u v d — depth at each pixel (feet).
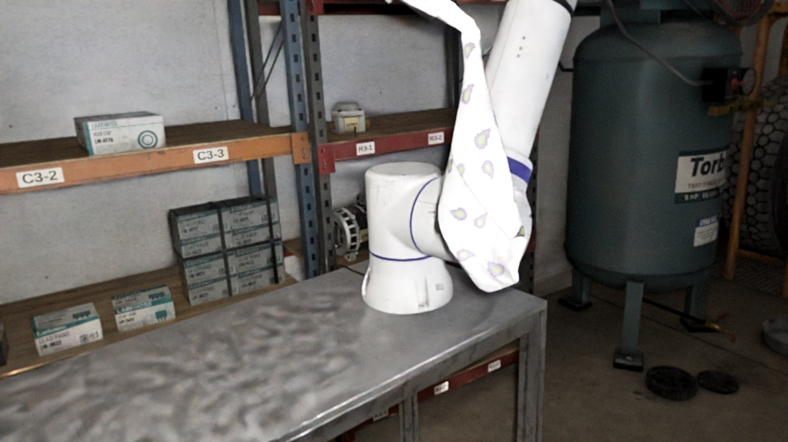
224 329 3.680
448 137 5.851
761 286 9.696
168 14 5.693
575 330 8.535
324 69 6.724
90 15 5.338
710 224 7.184
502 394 7.056
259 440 2.606
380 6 6.716
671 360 7.631
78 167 4.098
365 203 7.453
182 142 4.648
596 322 8.748
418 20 7.264
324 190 5.208
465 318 3.684
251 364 3.249
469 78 2.410
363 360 3.239
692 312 8.313
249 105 6.125
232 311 3.934
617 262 7.370
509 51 3.443
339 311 3.862
